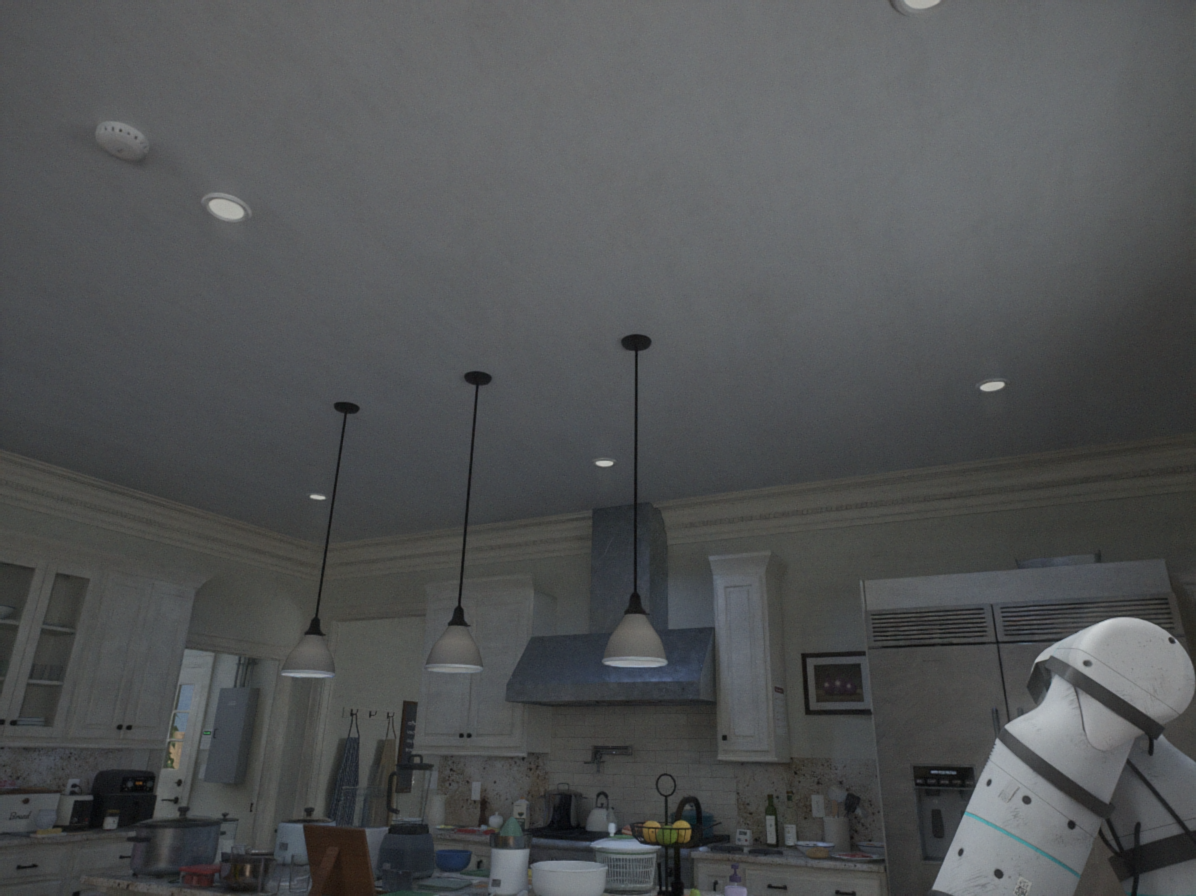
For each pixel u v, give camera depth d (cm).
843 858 405.3
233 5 189.7
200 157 238.7
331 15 191.8
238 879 280.6
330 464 492.1
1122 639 76.5
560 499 550.4
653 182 245.3
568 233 270.0
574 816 508.9
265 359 361.4
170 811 703.1
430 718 570.7
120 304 318.8
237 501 569.3
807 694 490.5
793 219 260.8
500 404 403.0
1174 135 223.0
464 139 229.6
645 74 206.5
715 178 243.1
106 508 551.5
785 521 532.1
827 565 512.2
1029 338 330.6
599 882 263.9
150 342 348.3
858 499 510.4
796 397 388.6
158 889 291.6
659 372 366.2
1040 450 448.0
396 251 281.6
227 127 226.9
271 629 663.3
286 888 291.3
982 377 364.8
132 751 546.2
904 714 400.9
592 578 551.5
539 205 256.6
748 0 185.8
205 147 234.7
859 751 468.6
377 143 231.8
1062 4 185.3
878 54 199.3
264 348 351.5
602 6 188.1
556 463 482.8
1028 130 222.3
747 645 484.4
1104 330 323.4
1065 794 73.8
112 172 245.6
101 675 503.4
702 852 428.9
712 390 383.0
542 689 508.7
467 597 592.9
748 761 462.8
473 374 368.4
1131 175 238.4
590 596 547.6
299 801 640.8
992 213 256.0
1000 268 284.4
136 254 286.3
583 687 496.2
